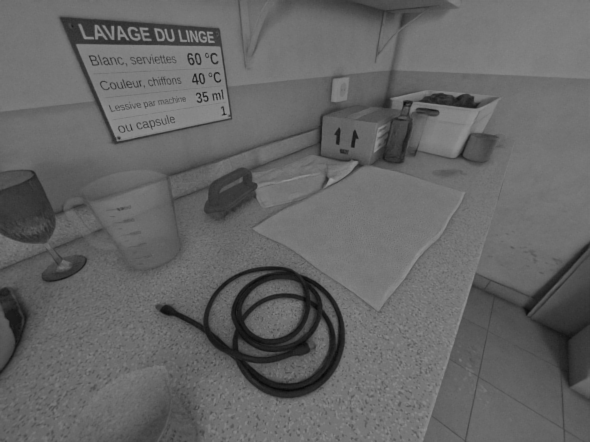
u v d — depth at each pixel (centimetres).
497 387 105.2
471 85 111.0
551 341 122.0
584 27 84.0
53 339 31.2
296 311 34.7
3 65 34.3
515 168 113.9
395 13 108.7
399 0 82.7
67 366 28.5
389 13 106.4
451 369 111.4
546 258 121.6
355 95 111.4
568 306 119.4
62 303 35.8
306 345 29.5
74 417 24.4
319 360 29.1
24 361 28.9
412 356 29.5
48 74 38.0
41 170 41.7
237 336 30.8
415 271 41.0
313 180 70.5
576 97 92.2
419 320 33.5
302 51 76.6
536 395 102.5
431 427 93.9
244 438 23.1
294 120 86.3
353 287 37.6
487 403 100.3
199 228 51.3
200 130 61.0
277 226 51.0
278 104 77.6
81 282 39.1
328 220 53.0
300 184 68.3
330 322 32.5
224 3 53.6
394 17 110.9
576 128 95.8
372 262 42.2
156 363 28.8
